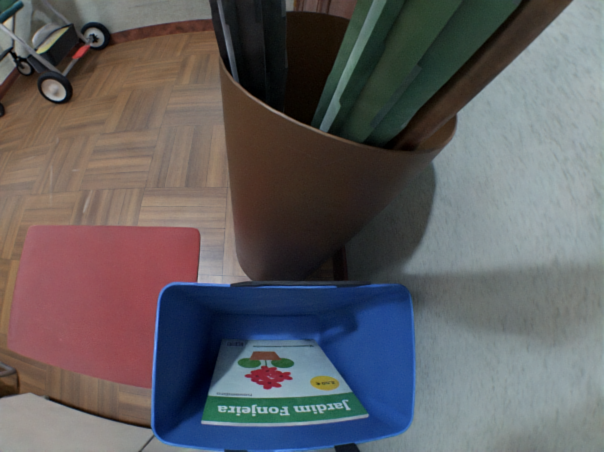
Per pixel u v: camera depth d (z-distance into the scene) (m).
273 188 0.191
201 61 0.892
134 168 0.695
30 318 0.529
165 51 0.943
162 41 0.988
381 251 0.365
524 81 0.091
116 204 0.653
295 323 0.533
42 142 0.771
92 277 0.571
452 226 0.206
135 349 0.511
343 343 0.395
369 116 0.096
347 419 0.238
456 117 0.130
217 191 0.658
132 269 0.578
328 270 0.578
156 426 0.198
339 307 0.407
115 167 0.700
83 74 0.928
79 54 0.806
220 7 0.105
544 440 0.055
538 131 0.091
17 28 0.761
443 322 0.208
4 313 0.539
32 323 0.524
